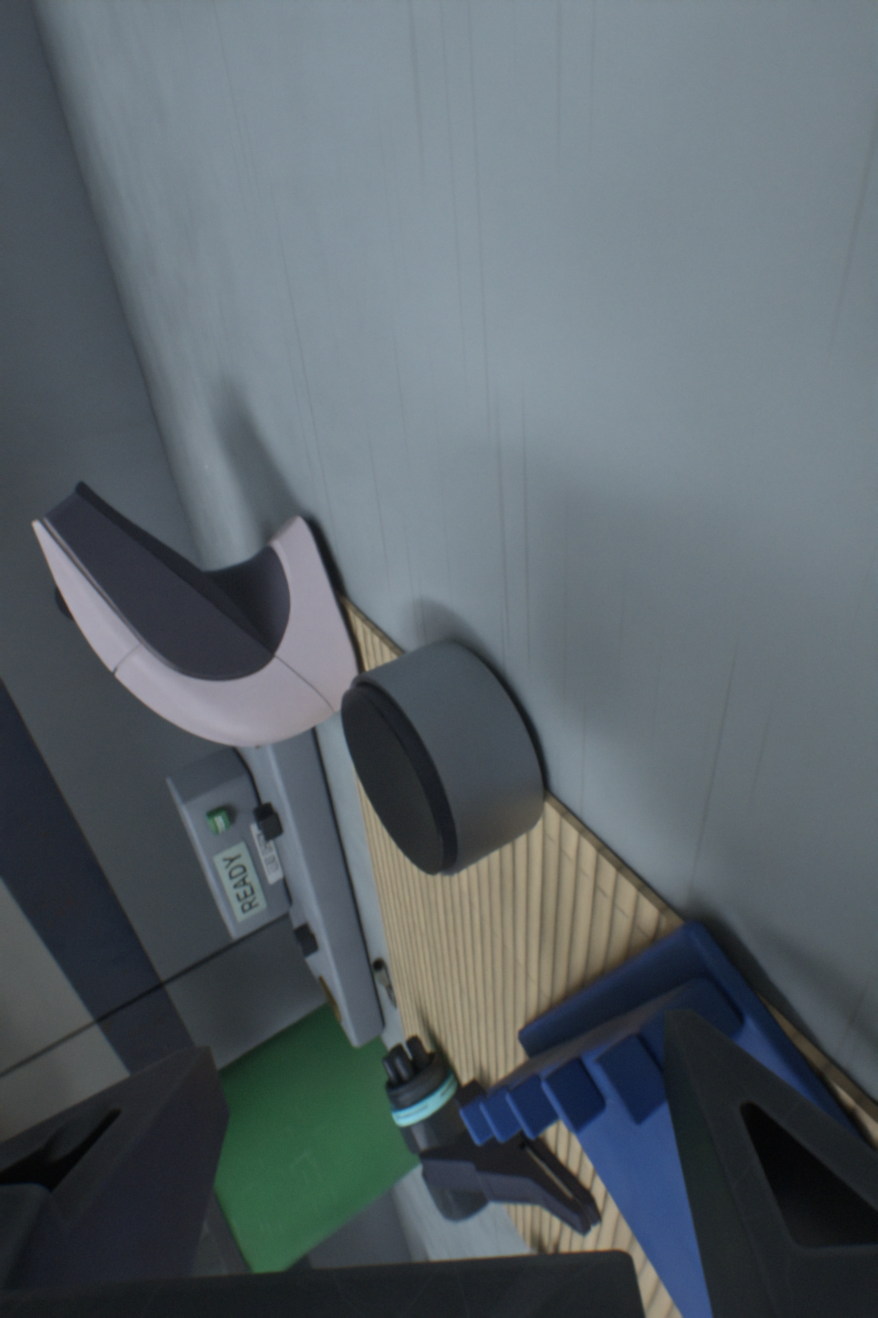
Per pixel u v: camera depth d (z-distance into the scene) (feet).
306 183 0.606
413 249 0.512
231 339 0.912
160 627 0.814
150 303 1.185
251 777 1.547
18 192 1.239
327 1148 1.866
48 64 1.171
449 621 0.684
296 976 2.567
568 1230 1.081
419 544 0.677
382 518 0.726
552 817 0.631
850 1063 0.442
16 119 1.197
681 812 0.491
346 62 0.498
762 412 0.331
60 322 1.352
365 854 1.345
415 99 0.452
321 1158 1.855
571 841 0.618
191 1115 0.357
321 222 0.609
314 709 0.889
